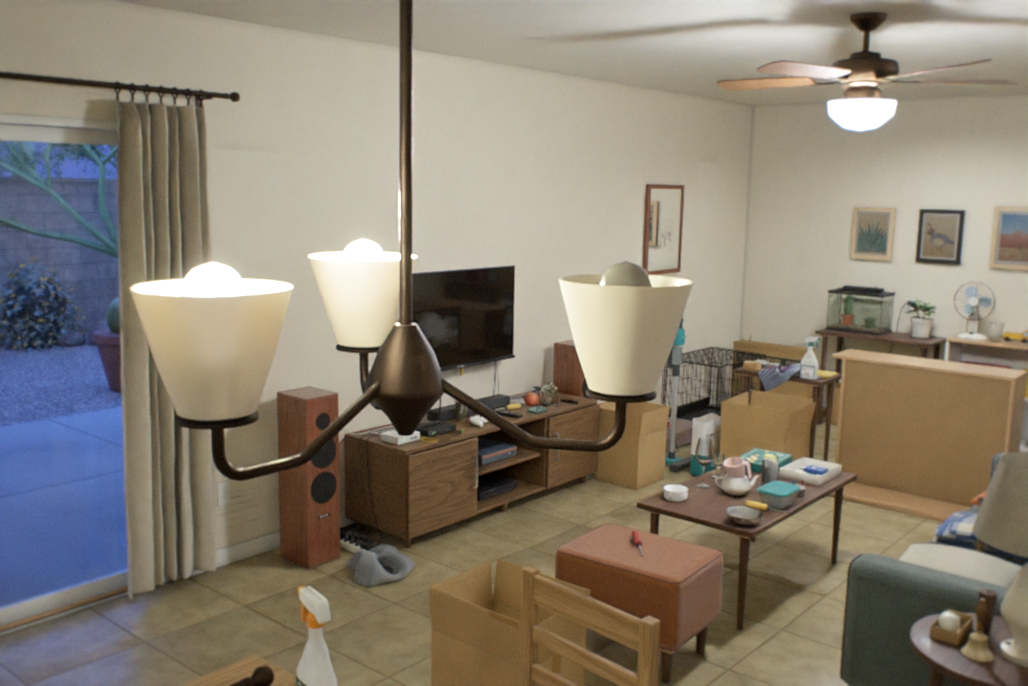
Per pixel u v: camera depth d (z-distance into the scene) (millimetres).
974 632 2774
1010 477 2519
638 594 3538
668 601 3466
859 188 7574
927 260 7275
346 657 3719
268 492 4743
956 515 3911
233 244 4430
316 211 4766
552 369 6384
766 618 4126
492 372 5924
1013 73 5664
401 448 4740
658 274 7248
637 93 6760
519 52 5166
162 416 4168
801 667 3707
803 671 3676
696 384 7890
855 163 7573
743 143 8019
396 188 5149
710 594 3679
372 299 1190
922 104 7204
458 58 5388
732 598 4321
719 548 4921
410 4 971
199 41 4183
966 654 2626
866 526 5286
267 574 4489
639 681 2104
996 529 2528
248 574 4485
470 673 3160
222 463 868
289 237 4661
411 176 1000
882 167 7443
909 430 5770
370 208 5028
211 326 792
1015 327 6960
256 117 4444
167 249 4039
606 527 3980
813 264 7883
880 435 5886
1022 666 2579
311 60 4639
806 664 3731
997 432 5453
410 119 989
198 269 833
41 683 3485
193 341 796
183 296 779
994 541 2526
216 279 825
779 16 3957
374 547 4676
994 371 5546
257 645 3801
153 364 4065
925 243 7277
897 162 7366
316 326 4849
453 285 5406
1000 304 7007
